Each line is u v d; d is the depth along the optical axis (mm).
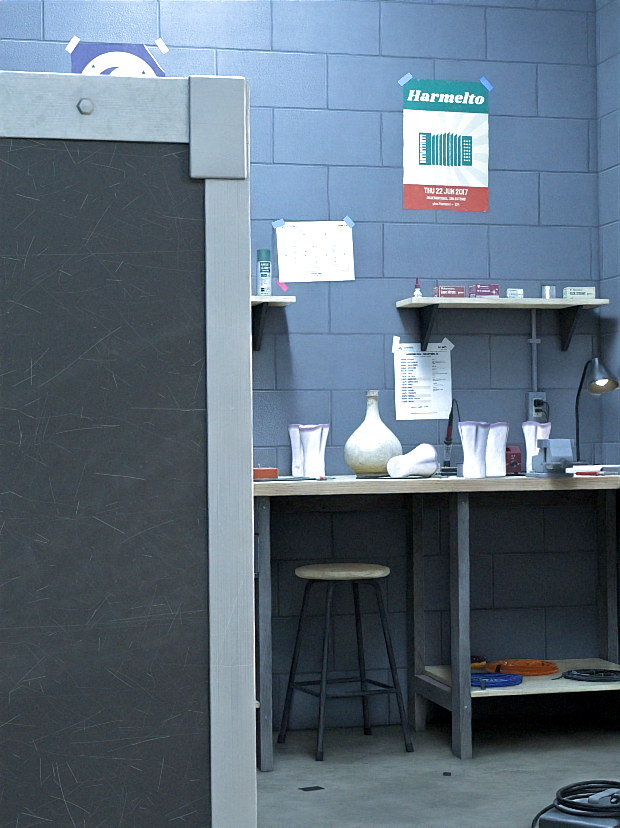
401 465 5110
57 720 692
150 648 702
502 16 5807
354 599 5403
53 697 692
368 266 5676
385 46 5704
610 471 5338
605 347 5829
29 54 5415
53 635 692
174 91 707
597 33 5877
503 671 5391
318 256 5632
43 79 694
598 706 5849
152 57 5510
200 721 706
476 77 5780
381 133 5695
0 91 689
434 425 5722
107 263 700
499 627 5766
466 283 5759
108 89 700
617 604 5743
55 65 5434
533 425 5441
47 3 5431
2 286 690
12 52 5402
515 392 5795
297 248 5614
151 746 701
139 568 701
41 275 694
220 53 5566
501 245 5792
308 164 5631
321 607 5616
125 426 701
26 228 692
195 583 707
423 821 4252
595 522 5858
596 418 5865
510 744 5290
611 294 5773
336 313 5646
